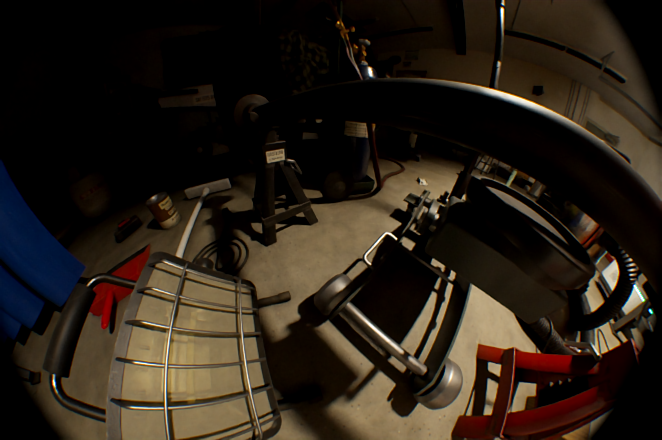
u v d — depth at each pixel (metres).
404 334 0.202
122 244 0.274
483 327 0.163
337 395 0.123
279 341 0.196
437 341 0.152
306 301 0.268
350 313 0.209
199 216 0.475
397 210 0.560
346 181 0.537
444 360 0.105
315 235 0.434
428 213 0.104
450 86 0.051
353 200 0.610
